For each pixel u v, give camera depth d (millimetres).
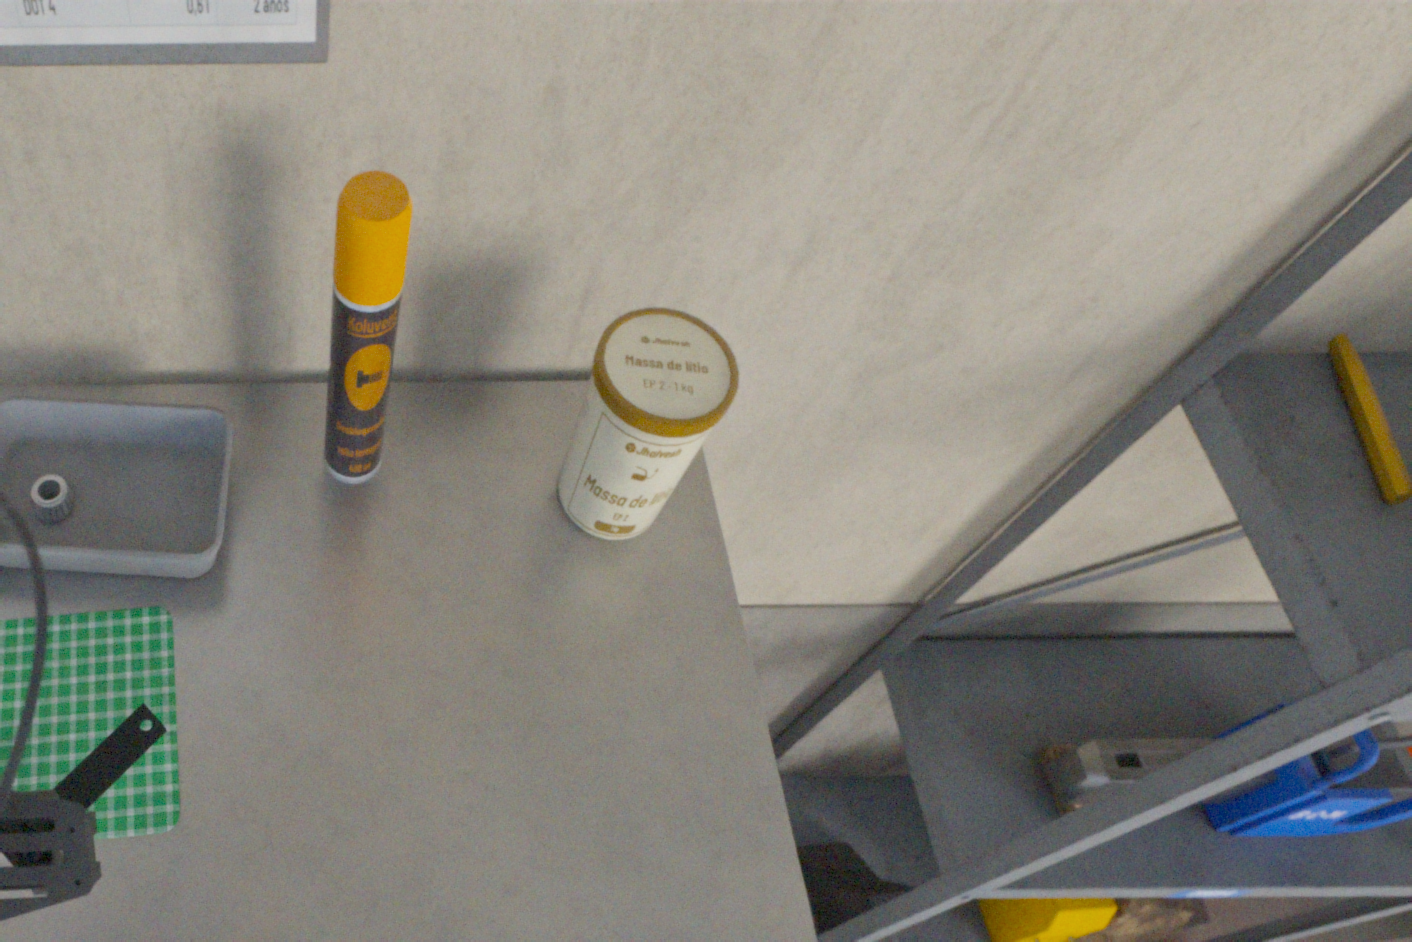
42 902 358
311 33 540
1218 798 992
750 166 617
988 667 1100
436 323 727
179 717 638
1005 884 965
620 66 562
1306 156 612
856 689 1177
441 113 586
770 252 673
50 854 378
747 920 579
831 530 956
